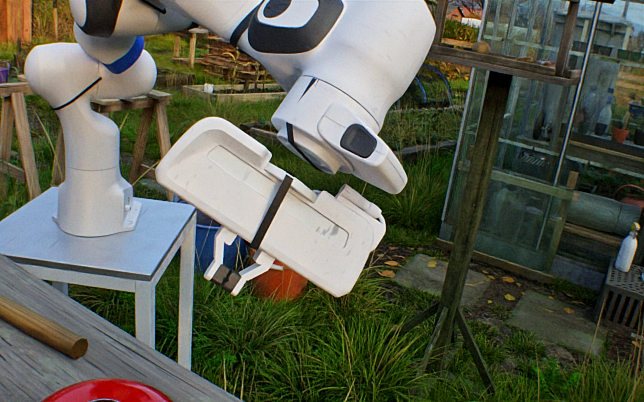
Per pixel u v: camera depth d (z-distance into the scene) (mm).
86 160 1060
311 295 2351
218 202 451
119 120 4726
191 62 7914
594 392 1925
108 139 1073
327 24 482
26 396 532
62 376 571
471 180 1727
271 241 466
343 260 487
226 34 674
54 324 616
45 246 1031
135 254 1061
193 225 1341
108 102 2315
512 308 2609
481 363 1870
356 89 459
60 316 674
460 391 1869
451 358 2073
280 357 1976
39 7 9360
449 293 1851
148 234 1156
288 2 501
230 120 5235
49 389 548
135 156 2825
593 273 2911
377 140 433
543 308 2640
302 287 2329
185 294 1403
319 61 478
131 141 4236
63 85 984
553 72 1411
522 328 2434
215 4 649
